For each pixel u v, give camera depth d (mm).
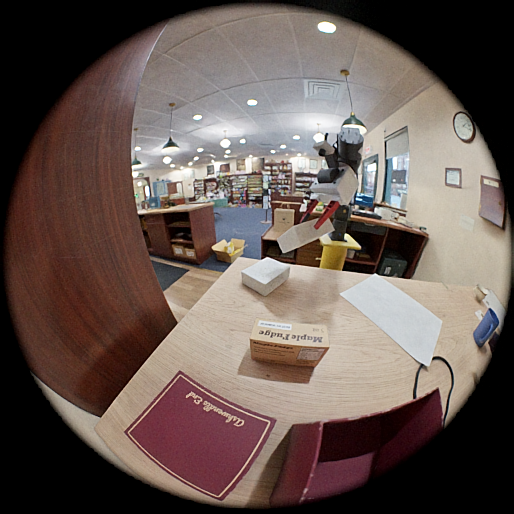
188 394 126
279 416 123
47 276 57
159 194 7103
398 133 1125
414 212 1230
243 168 7403
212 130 2973
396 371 135
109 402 93
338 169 266
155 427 68
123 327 187
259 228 4059
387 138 1486
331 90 1092
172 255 2353
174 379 141
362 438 57
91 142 81
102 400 81
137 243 219
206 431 83
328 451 57
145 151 3263
